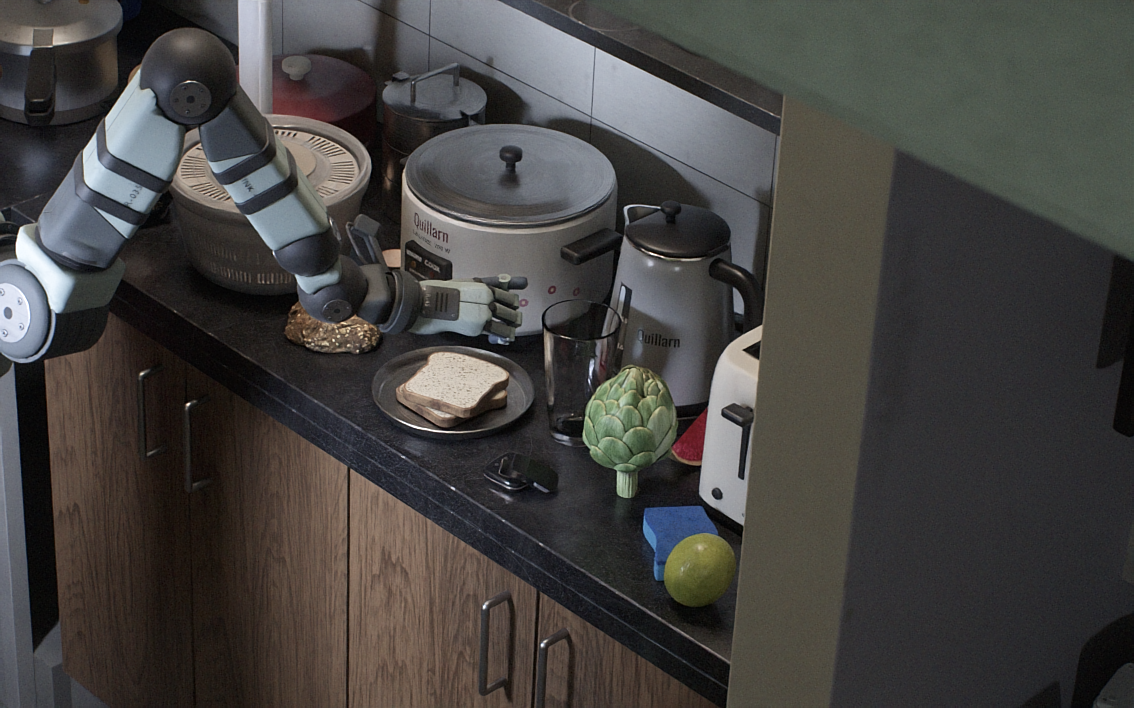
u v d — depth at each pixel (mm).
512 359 3435
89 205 2801
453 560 3289
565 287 3423
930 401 2704
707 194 3521
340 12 3923
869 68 504
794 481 2728
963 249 2636
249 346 3430
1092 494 3018
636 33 3204
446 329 2999
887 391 2643
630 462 3136
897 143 507
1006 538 2922
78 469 3843
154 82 2743
